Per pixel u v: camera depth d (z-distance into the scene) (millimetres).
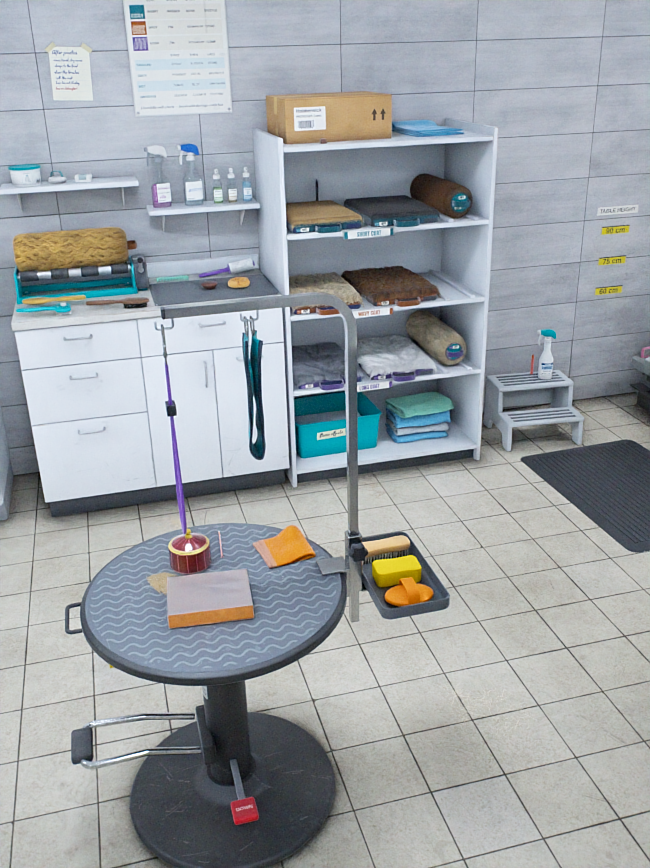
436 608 1942
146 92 3384
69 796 2198
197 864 1974
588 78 3835
